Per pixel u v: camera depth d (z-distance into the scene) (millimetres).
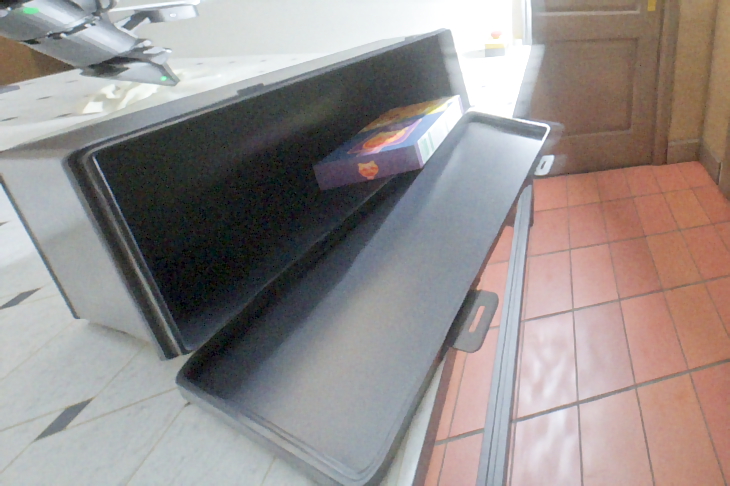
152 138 236
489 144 393
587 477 502
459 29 836
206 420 159
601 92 1159
